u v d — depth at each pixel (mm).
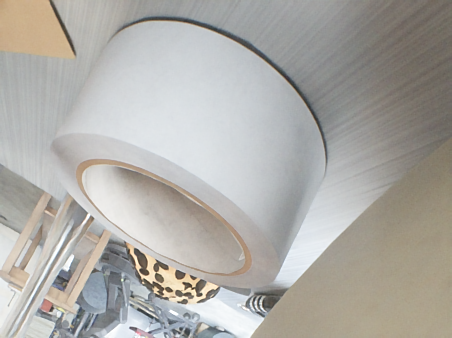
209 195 122
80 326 7944
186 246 207
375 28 96
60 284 8541
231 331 5364
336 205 170
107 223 203
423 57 97
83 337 3675
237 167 118
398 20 92
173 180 124
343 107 122
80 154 139
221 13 112
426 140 119
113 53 131
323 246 209
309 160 135
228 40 117
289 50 113
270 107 120
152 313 6491
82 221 224
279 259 143
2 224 6066
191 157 114
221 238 200
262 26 110
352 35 100
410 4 88
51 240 221
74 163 149
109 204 191
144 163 122
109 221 197
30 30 158
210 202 126
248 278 178
